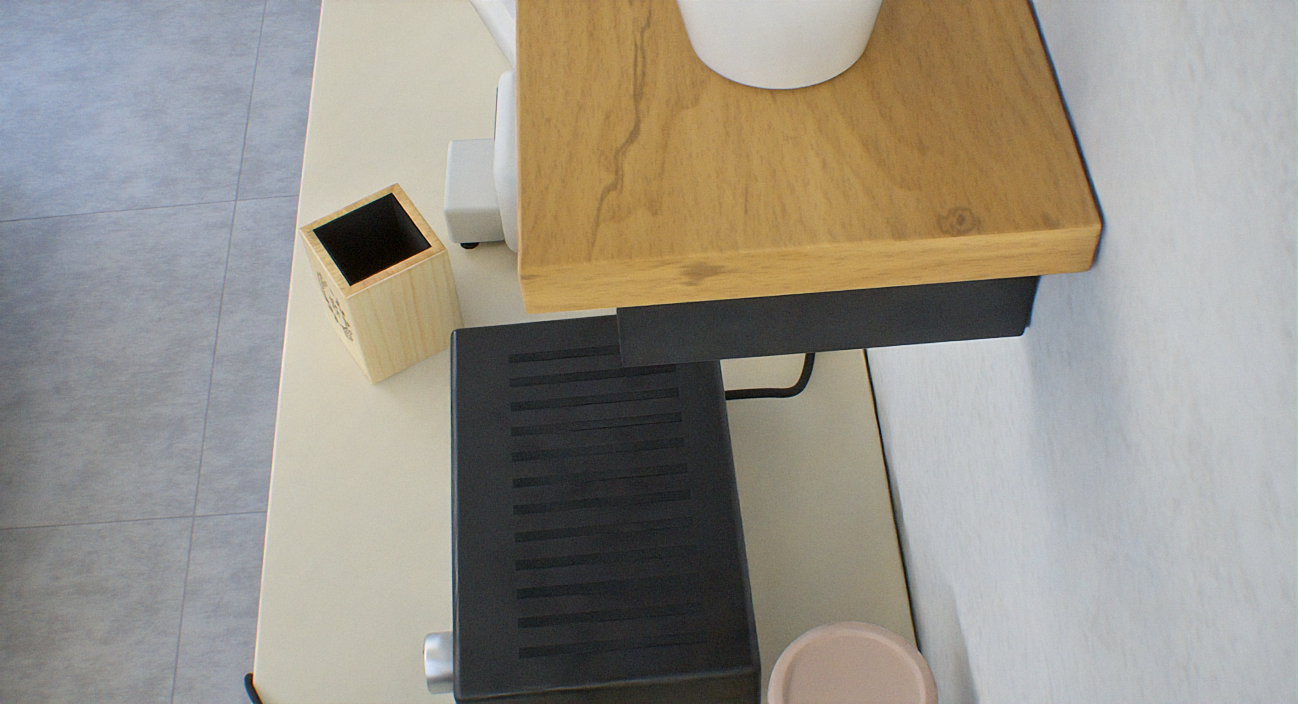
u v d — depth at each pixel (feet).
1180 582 1.599
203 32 9.206
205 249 8.124
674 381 3.450
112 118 8.781
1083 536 1.970
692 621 3.086
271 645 3.395
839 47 1.860
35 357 7.723
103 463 7.308
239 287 7.952
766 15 1.787
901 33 1.972
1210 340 1.463
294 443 3.727
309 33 9.151
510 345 3.529
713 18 1.824
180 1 9.400
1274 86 1.261
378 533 3.564
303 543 3.554
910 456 3.297
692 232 1.778
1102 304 1.813
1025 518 2.285
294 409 3.789
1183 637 1.600
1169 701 1.658
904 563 3.489
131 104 8.846
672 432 3.366
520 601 3.128
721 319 2.107
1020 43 1.953
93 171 8.523
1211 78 1.402
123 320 7.848
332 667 3.358
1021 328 2.166
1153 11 1.544
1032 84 1.907
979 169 1.822
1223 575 1.470
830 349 2.174
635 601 3.118
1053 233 1.765
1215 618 1.499
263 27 9.206
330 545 3.549
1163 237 1.576
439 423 3.747
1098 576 1.912
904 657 2.769
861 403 3.735
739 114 1.893
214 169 8.486
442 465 3.673
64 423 7.461
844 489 3.589
